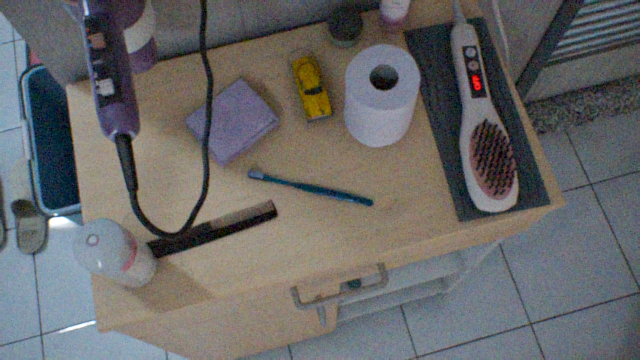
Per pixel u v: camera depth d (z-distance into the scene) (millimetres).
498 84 831
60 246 1550
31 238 1542
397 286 1214
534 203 766
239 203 777
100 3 511
